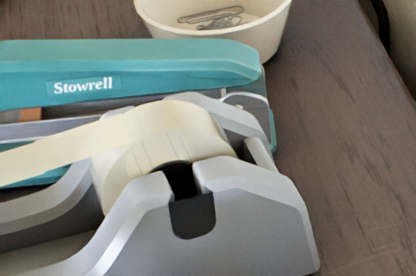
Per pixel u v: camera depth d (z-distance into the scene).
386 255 0.472
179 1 0.603
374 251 0.474
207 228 0.432
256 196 0.430
